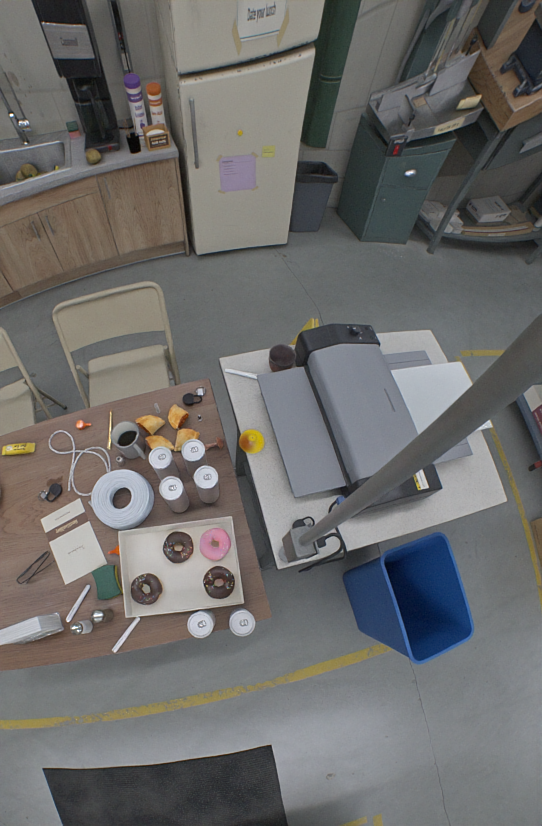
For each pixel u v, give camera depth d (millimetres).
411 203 1816
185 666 1626
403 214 1934
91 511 1038
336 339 873
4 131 1395
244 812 1442
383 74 1530
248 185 1631
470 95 1428
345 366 859
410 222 2012
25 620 878
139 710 1579
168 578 989
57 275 2094
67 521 1032
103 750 1530
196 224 1893
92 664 1630
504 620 1626
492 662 1576
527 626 1608
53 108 1363
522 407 1732
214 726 1559
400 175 1596
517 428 1886
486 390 151
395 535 887
